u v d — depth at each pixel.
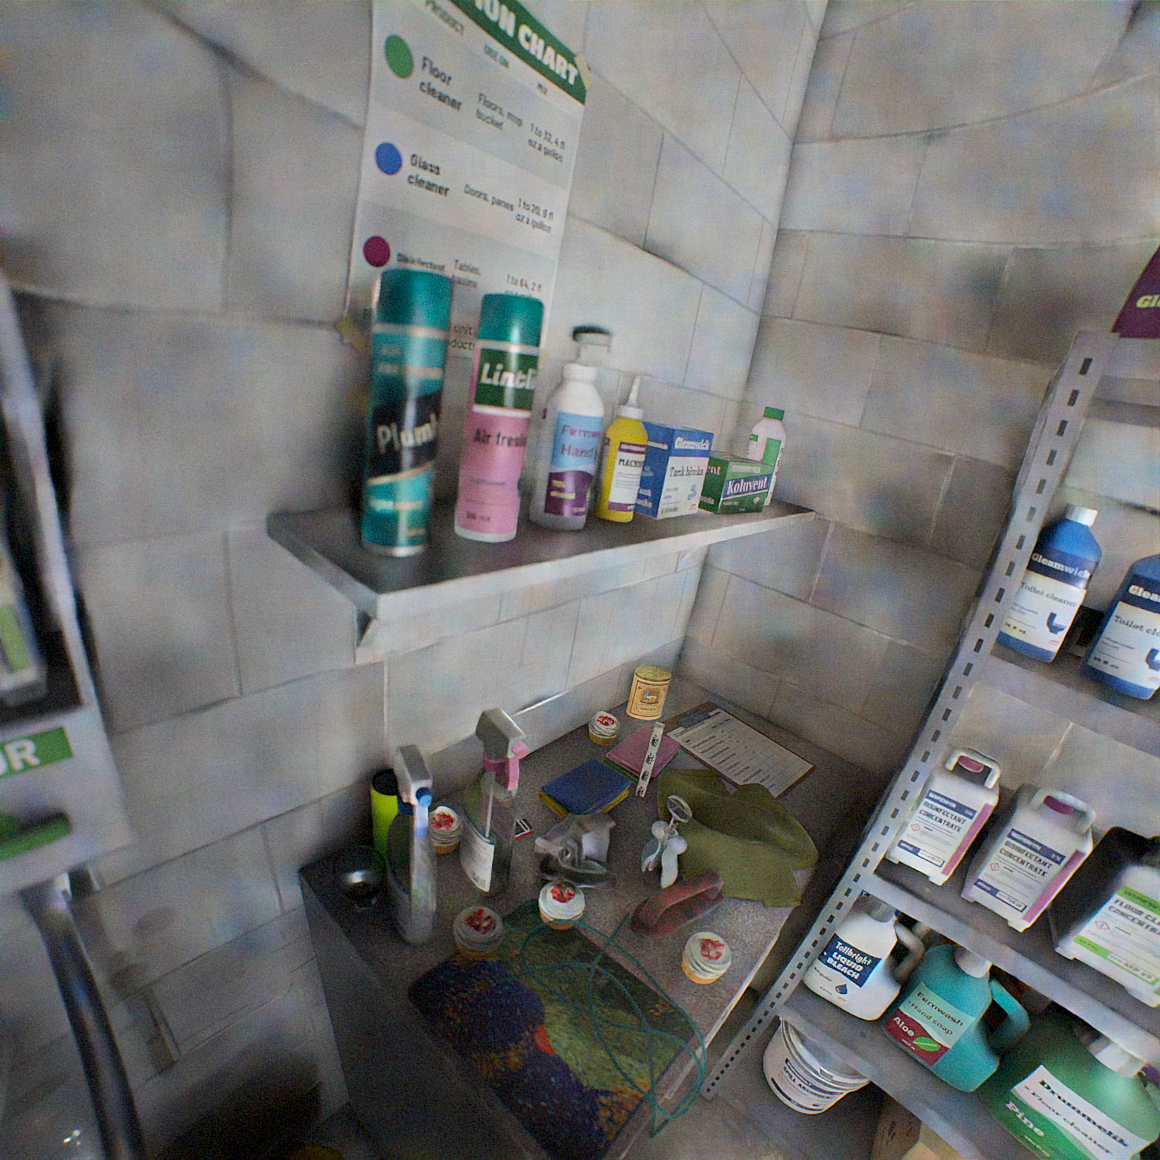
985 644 0.664
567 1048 0.559
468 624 0.824
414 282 0.388
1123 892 0.623
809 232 1.027
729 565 1.334
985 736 1.004
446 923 0.700
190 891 0.596
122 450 0.401
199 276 0.393
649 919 0.706
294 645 0.611
